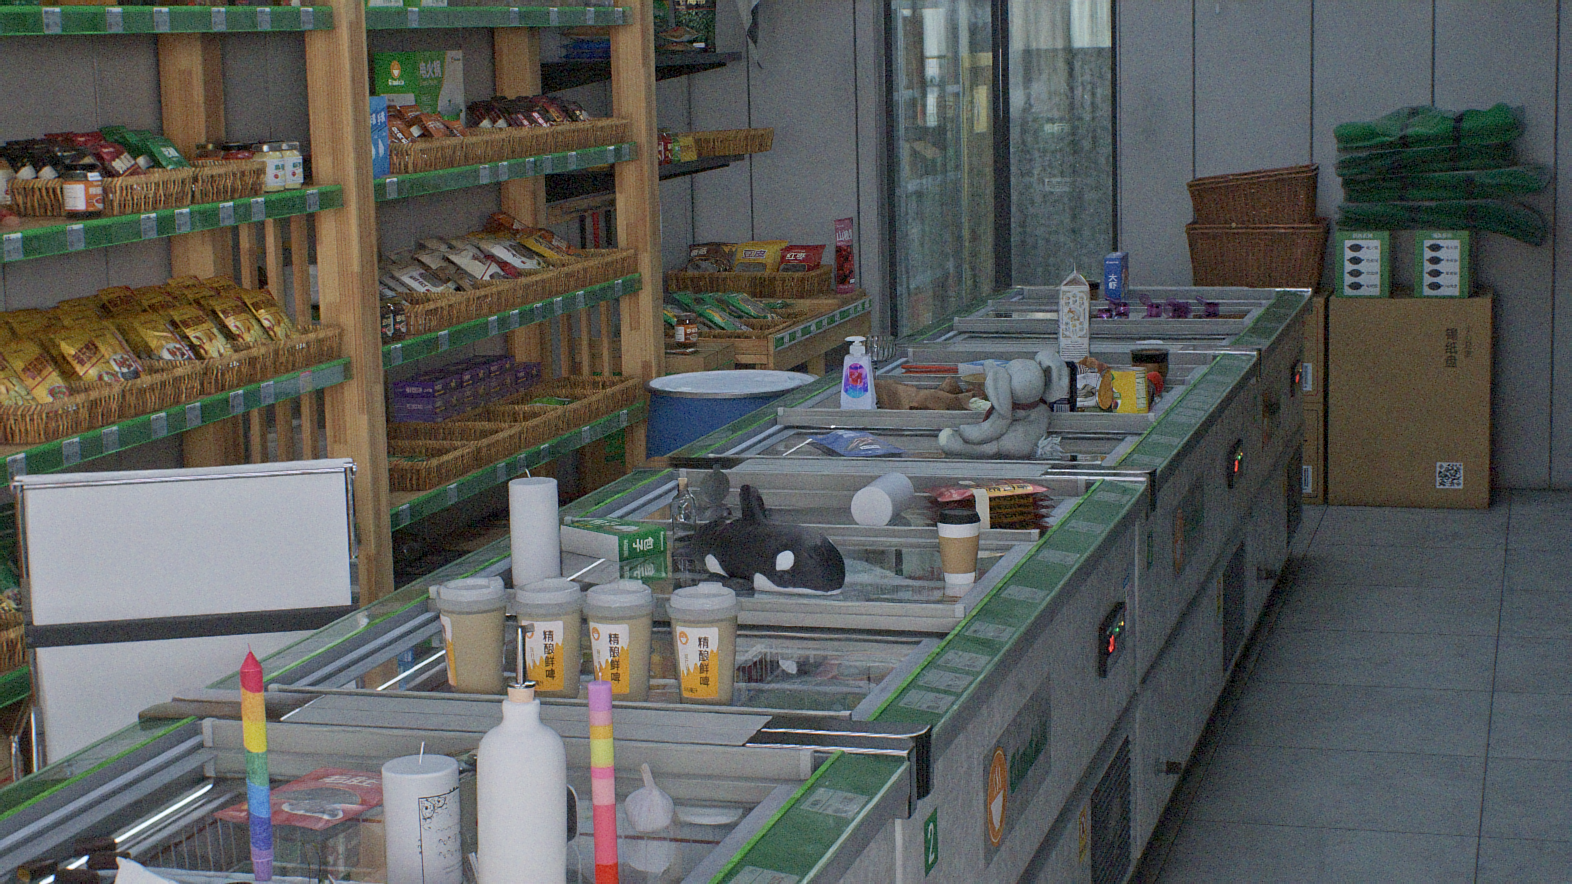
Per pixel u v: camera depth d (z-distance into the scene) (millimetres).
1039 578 3980
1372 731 6164
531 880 2285
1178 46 9328
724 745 3073
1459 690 6515
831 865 2691
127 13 5092
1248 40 9258
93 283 5855
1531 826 5416
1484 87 9064
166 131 6114
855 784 2925
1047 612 3834
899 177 11200
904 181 11233
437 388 7224
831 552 3883
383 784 2548
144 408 5214
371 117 6198
